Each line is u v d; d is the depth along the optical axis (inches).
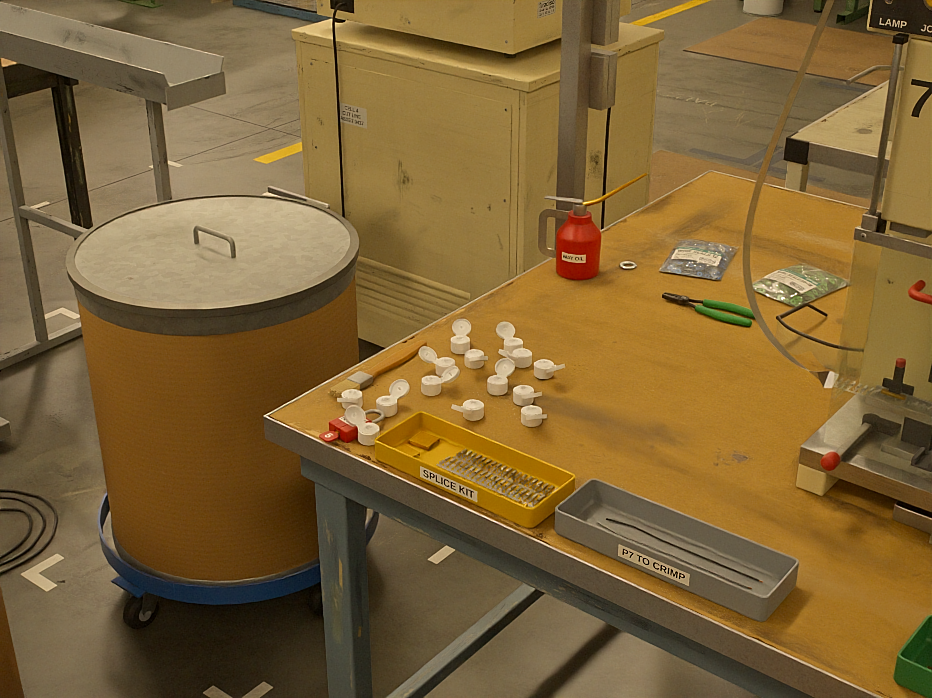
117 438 92.90
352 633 74.46
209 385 87.83
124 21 267.31
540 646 97.44
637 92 125.53
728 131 204.23
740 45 249.24
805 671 51.96
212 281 89.12
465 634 87.95
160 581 95.28
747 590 53.79
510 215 117.21
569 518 58.57
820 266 85.92
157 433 90.22
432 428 67.00
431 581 104.35
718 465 64.68
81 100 219.11
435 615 100.63
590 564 57.56
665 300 81.40
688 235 90.62
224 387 88.06
